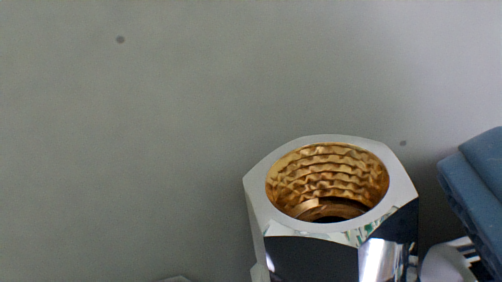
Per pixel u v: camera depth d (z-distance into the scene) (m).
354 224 0.073
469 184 0.081
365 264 0.074
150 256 0.108
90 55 0.086
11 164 0.094
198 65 0.088
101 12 0.082
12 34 0.083
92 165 0.096
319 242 0.073
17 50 0.084
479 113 0.098
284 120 0.095
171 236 0.106
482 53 0.092
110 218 0.102
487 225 0.074
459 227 0.112
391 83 0.094
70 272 0.108
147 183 0.099
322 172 0.087
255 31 0.086
